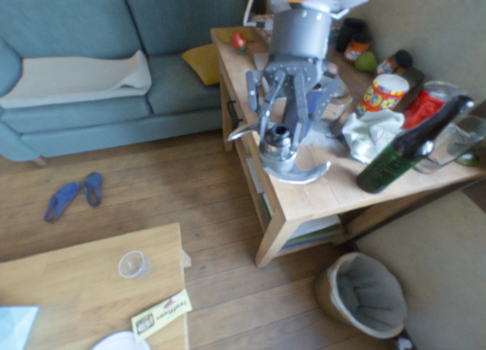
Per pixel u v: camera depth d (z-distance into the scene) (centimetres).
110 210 127.0
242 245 116.2
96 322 59.7
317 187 44.3
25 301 62.7
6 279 66.0
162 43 143.1
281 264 110.7
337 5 23.5
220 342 91.6
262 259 89.2
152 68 142.1
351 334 94.2
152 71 139.9
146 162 148.9
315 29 23.7
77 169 144.3
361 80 69.0
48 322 59.8
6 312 53.8
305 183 44.9
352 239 107.0
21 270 67.4
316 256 113.3
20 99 109.4
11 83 124.7
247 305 99.7
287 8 24.2
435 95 46.5
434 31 56.2
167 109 129.0
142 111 126.2
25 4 114.1
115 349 55.8
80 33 129.1
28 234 118.1
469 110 52.2
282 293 102.8
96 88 116.3
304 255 113.5
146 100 127.5
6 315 53.7
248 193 135.6
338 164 48.1
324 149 50.7
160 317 58.4
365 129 50.4
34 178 139.6
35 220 122.8
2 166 144.8
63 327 59.2
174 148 157.0
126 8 125.8
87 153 152.8
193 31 142.4
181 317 60.5
